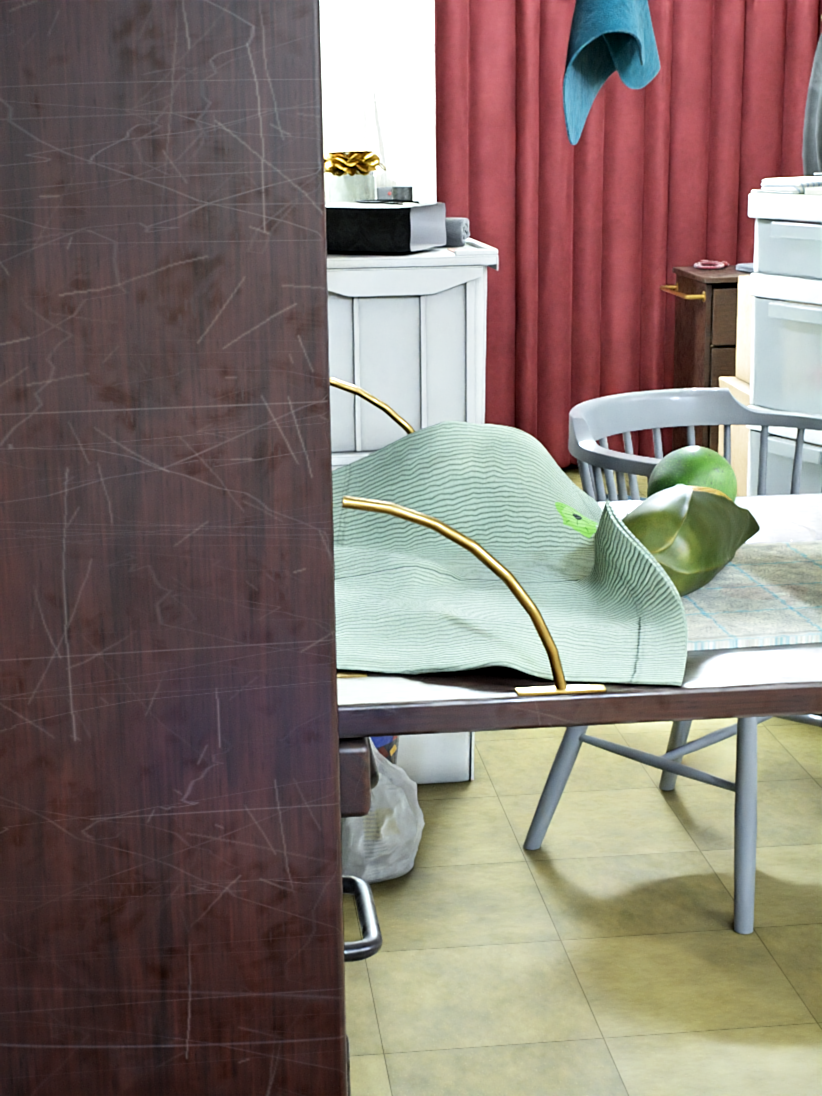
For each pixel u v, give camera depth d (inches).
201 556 32.00
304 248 30.93
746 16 232.98
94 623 32.06
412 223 123.16
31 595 31.81
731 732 117.68
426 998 100.45
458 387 120.31
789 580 42.84
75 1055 34.01
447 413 120.67
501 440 46.31
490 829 124.04
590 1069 92.76
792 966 103.61
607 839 122.05
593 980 102.26
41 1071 34.01
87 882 33.21
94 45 29.74
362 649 37.64
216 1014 34.14
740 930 107.72
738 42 231.15
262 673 32.65
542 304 238.64
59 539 31.63
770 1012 98.36
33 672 32.15
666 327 242.11
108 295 30.73
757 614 39.99
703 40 231.23
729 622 39.40
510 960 104.82
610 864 117.99
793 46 233.20
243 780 33.09
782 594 41.61
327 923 33.96
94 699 32.40
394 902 112.75
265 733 32.93
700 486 46.85
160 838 33.17
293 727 32.96
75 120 29.99
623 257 237.17
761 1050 94.40
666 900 112.50
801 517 50.18
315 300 31.16
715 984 101.60
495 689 35.57
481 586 41.98
